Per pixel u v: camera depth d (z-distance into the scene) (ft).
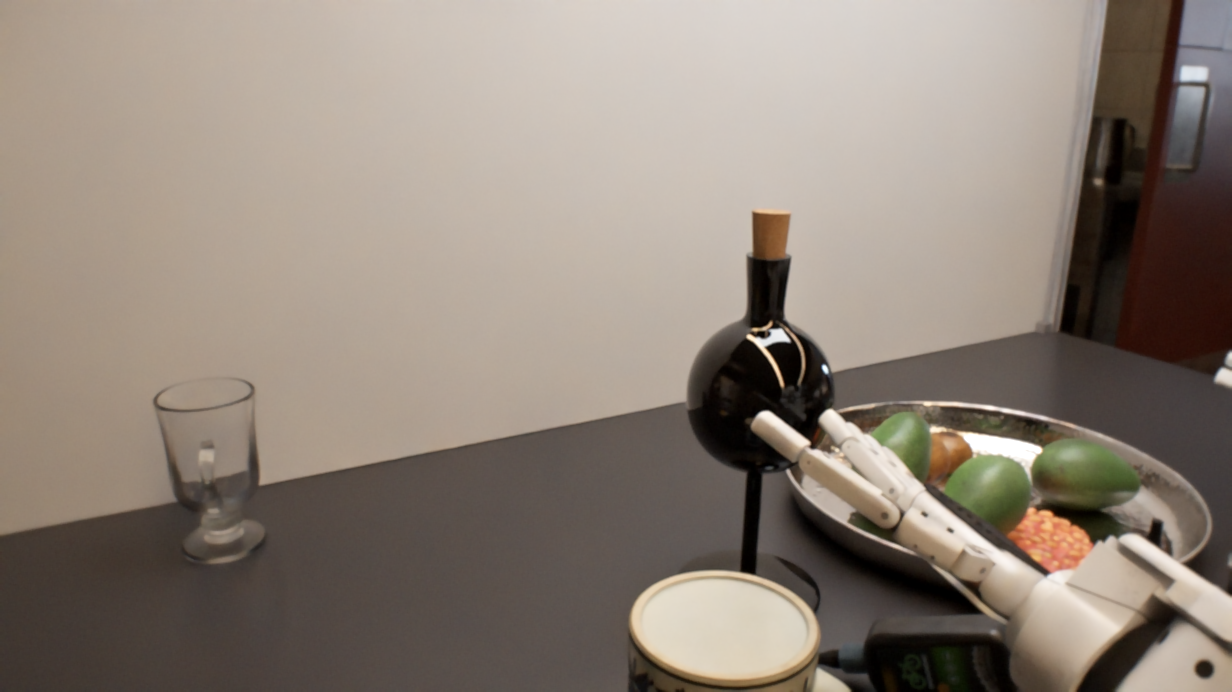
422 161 2.873
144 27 2.383
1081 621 1.273
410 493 2.851
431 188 2.912
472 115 2.916
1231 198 8.117
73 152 2.376
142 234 2.516
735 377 2.007
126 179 2.459
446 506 2.770
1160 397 3.804
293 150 2.665
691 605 1.632
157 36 2.405
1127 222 10.460
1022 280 4.614
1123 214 10.491
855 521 2.690
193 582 2.325
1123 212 10.487
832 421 1.806
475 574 2.397
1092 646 1.242
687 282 3.529
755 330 2.059
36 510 2.557
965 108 4.068
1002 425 3.265
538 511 2.749
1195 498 2.598
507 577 2.386
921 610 2.256
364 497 2.818
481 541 2.567
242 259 2.673
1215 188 7.944
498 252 3.090
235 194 2.615
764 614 1.607
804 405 2.003
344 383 2.935
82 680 1.930
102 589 2.278
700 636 1.541
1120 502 2.700
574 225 3.212
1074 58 4.373
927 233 4.153
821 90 3.617
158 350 2.618
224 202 2.606
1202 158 7.722
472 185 2.980
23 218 2.355
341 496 2.821
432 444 3.155
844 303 3.997
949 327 4.411
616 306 3.392
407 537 2.581
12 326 2.407
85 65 2.337
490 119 2.951
